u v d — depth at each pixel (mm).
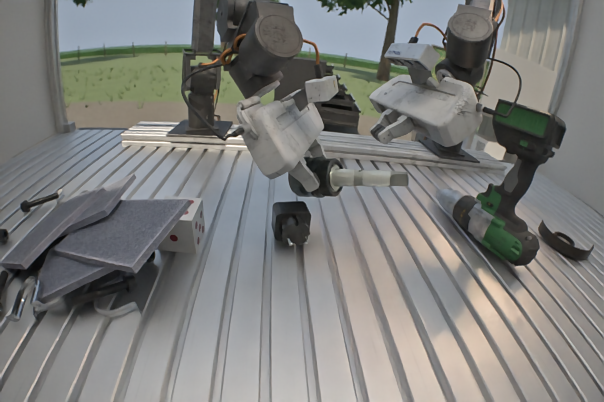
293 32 281
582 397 170
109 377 171
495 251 375
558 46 2152
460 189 600
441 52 3277
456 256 379
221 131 640
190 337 225
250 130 275
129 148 587
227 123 704
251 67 299
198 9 499
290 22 279
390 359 231
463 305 294
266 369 221
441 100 314
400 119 356
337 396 195
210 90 606
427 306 292
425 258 370
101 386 161
